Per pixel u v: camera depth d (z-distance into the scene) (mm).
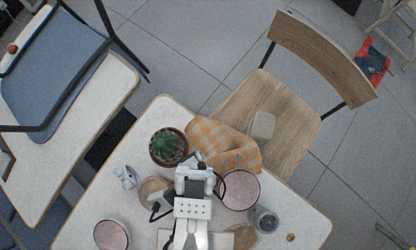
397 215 1252
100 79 636
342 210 1276
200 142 600
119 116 1366
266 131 742
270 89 931
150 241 562
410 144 1340
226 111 916
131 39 1470
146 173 592
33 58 643
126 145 604
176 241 324
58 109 610
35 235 815
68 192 1021
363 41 1478
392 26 1520
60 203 851
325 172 1319
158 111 619
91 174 1324
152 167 595
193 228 331
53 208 840
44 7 697
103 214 573
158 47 1456
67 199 954
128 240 496
